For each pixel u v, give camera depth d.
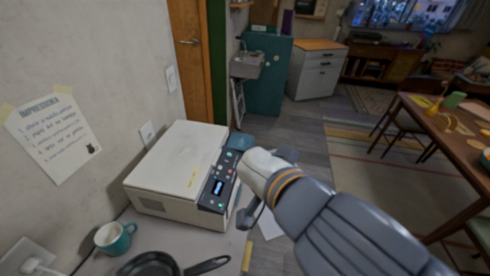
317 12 3.381
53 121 0.466
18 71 0.391
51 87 0.451
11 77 0.383
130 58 0.667
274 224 1.527
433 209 1.700
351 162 2.104
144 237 0.674
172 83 0.937
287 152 0.244
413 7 3.159
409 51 3.112
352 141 2.388
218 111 2.196
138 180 0.629
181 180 0.637
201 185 0.631
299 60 2.818
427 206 1.721
